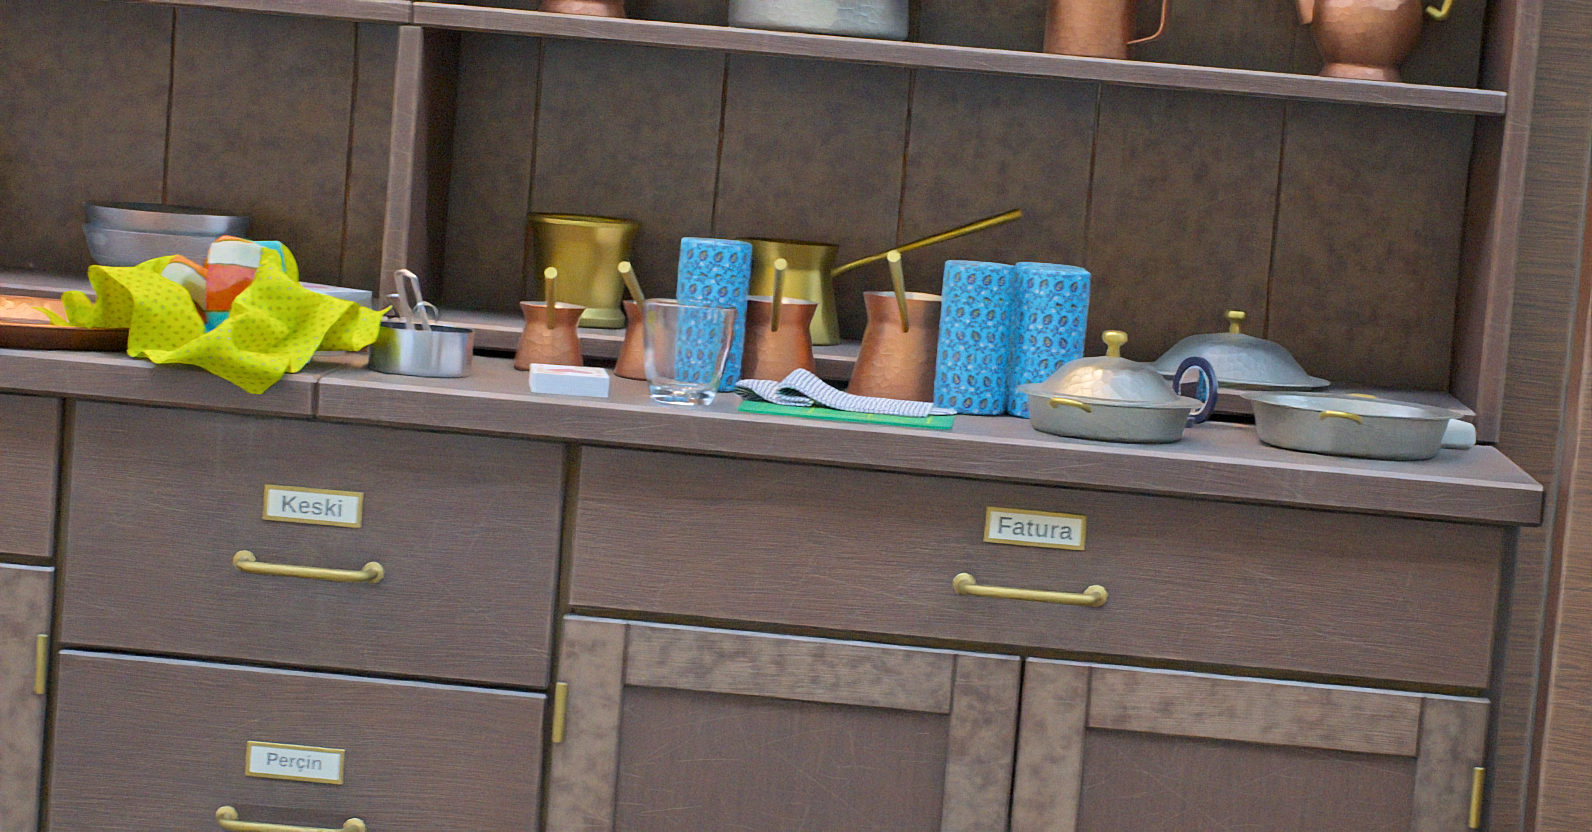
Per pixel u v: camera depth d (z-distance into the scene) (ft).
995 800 10.073
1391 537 9.945
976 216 11.690
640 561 10.077
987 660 10.039
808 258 11.307
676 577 10.075
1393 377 11.655
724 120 11.711
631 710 10.129
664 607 10.084
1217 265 11.657
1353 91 10.835
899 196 11.699
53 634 10.260
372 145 11.787
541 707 10.131
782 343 10.688
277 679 10.169
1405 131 11.583
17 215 11.879
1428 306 11.628
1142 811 10.068
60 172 11.857
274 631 10.157
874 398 10.399
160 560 10.158
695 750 10.128
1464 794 9.993
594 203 11.761
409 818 10.182
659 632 10.088
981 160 11.673
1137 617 10.007
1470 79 11.556
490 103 11.752
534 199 11.771
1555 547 9.810
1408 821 10.025
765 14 11.018
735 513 10.048
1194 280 11.666
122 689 10.198
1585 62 11.323
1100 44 11.081
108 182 11.851
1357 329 11.649
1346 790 10.028
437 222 11.589
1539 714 9.832
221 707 10.186
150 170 11.839
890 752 10.096
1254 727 10.011
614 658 10.102
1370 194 11.607
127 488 10.146
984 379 10.485
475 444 10.075
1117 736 10.053
